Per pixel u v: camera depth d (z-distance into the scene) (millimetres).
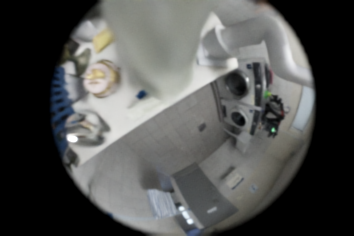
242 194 557
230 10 271
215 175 1482
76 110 91
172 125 1300
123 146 903
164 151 1373
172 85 52
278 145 677
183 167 1786
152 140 1214
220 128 1926
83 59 64
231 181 1082
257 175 751
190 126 1462
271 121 816
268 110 699
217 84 1298
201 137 1685
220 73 305
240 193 620
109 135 180
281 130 619
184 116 1351
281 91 537
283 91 494
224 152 2007
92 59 97
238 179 1020
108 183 213
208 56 239
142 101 178
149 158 1275
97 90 101
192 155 1758
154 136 1212
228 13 340
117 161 577
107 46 113
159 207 222
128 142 1036
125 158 761
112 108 174
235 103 1126
